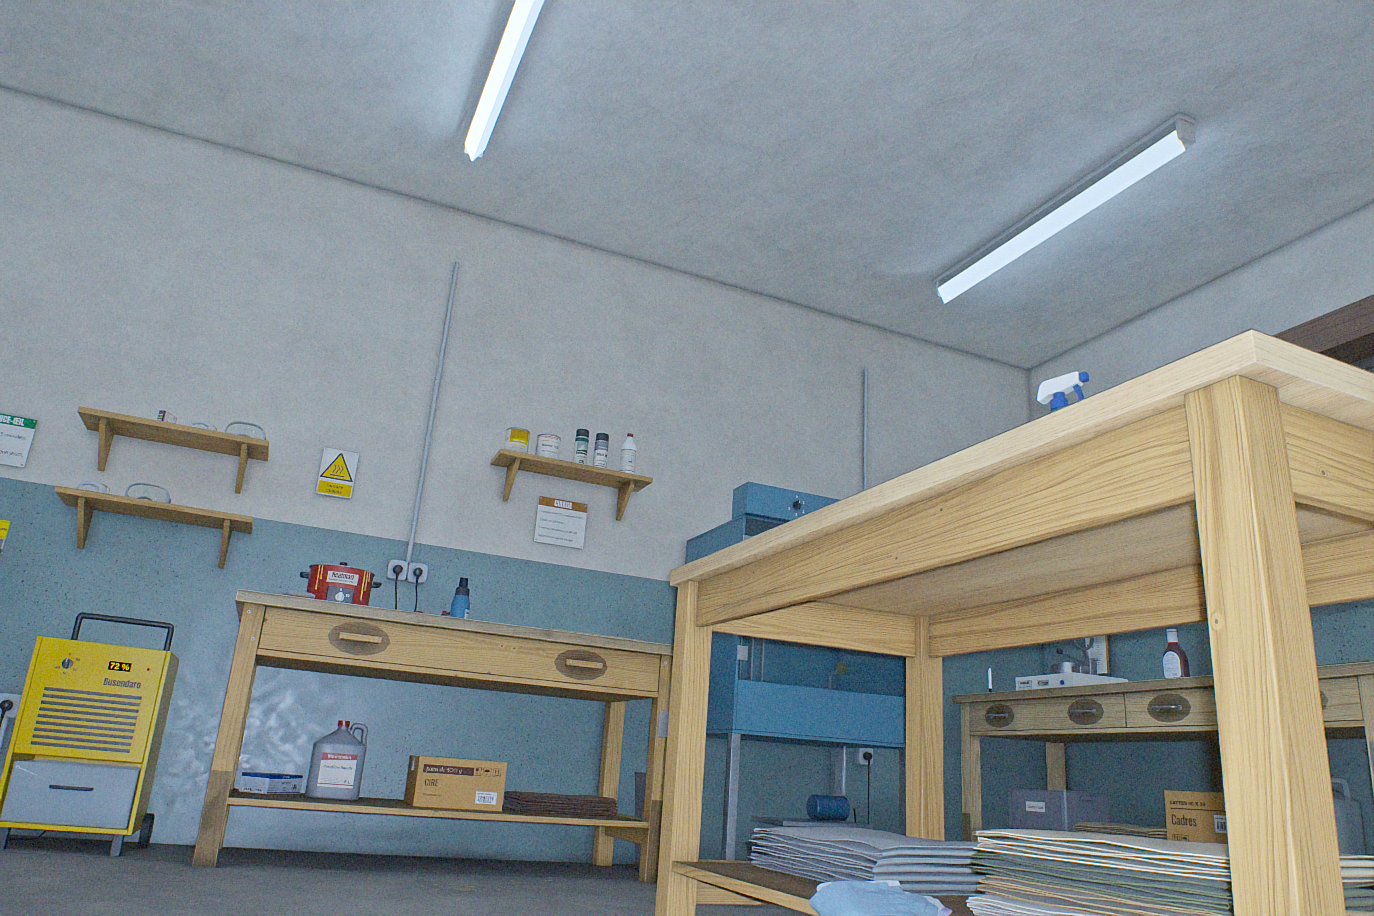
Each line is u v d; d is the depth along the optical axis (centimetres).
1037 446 126.1
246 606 322.8
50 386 374.2
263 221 427.7
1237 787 91.6
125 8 348.9
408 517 418.9
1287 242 443.5
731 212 455.5
